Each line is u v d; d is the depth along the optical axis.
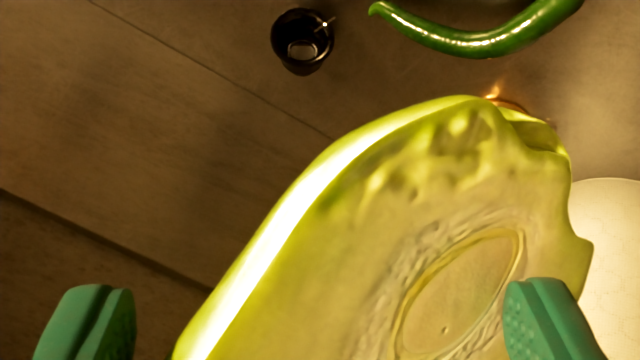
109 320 0.115
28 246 0.419
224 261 0.464
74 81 0.467
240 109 0.525
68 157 0.442
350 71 0.487
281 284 0.112
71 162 0.441
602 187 0.500
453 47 0.404
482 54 0.400
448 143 0.124
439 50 0.411
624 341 0.421
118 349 0.118
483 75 0.456
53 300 0.413
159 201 0.459
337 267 0.118
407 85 0.483
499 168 0.133
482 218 0.134
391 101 0.501
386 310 0.127
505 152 0.133
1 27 0.458
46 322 0.406
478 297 0.140
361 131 0.121
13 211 0.424
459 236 0.132
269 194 0.504
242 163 0.505
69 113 0.455
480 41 0.397
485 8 0.412
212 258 0.460
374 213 0.119
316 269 0.115
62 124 0.449
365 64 0.478
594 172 0.504
